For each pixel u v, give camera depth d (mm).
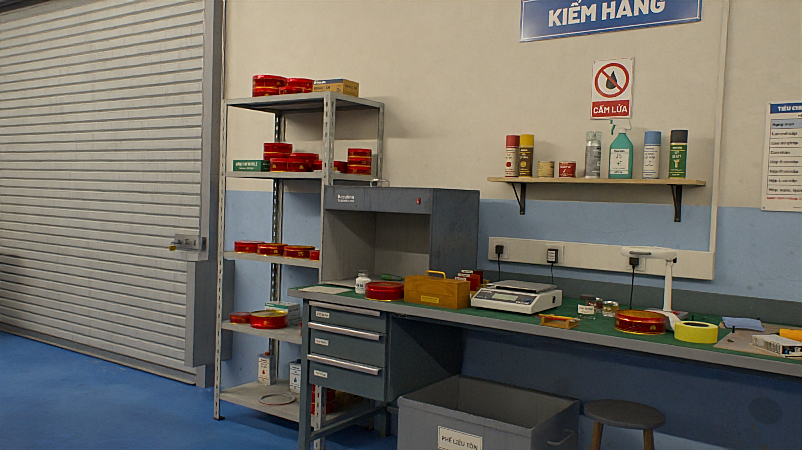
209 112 4360
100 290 5139
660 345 2141
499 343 3291
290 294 3071
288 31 4087
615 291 2945
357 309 2872
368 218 3506
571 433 2721
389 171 3663
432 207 2871
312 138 3984
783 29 2592
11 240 5893
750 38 2656
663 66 2841
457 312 2575
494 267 3302
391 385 2857
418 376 3027
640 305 2885
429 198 2877
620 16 2934
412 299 2778
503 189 3270
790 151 2574
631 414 2403
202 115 4166
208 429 3660
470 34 3367
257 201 4257
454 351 3282
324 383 3023
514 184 3236
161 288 4688
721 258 2720
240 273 4354
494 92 3293
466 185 3388
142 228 4806
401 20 3607
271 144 3870
